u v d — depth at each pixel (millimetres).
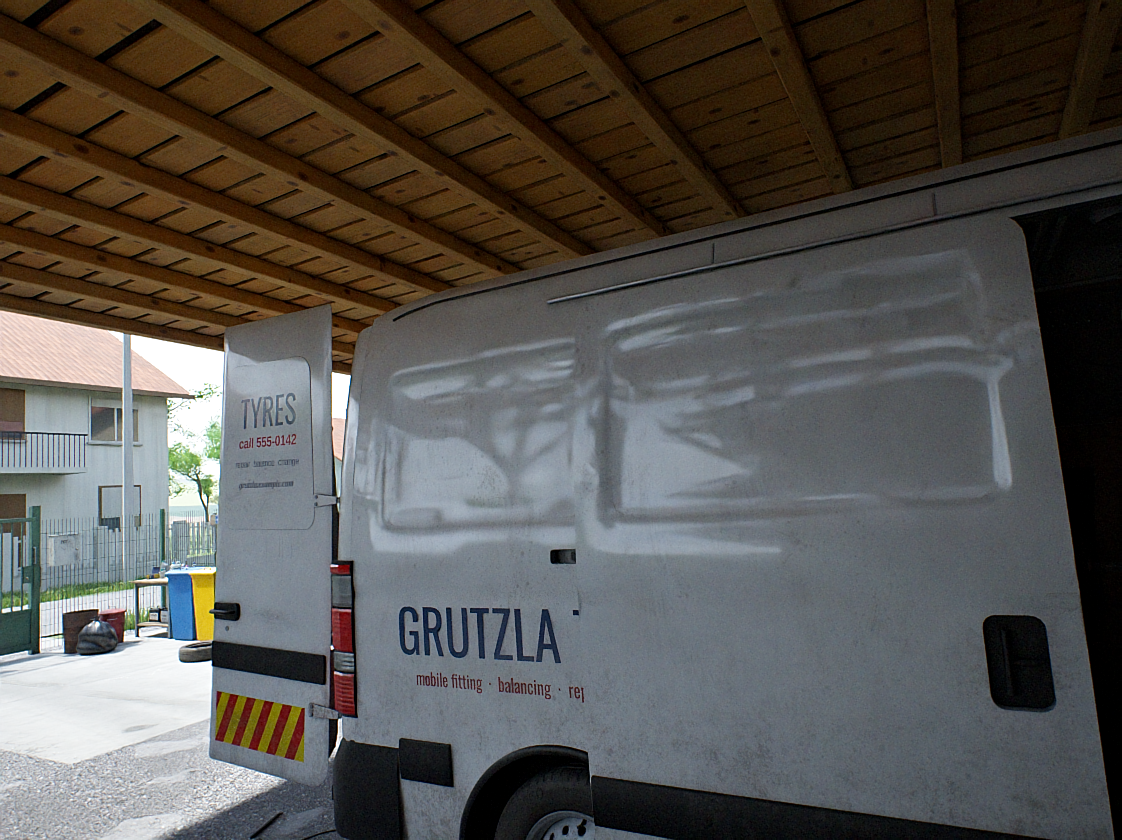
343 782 2830
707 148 3584
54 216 3567
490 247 4636
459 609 2620
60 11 2389
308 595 3146
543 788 2449
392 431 2929
